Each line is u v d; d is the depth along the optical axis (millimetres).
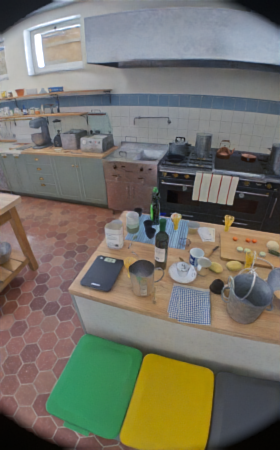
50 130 3561
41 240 2752
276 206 2411
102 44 1867
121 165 2722
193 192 2525
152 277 918
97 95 3016
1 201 1783
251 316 794
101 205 3458
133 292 988
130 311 949
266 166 2666
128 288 1008
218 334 857
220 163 2605
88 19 1756
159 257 1050
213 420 746
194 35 1633
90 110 3175
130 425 737
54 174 3304
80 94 3080
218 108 2668
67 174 3240
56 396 817
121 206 3104
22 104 3425
